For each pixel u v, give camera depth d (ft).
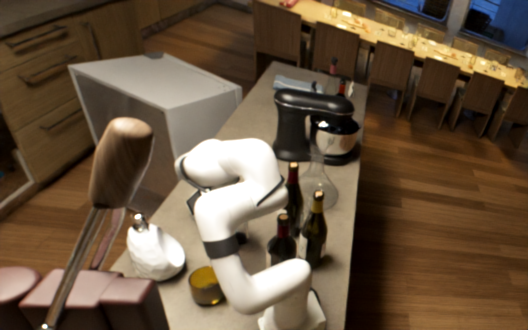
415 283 7.806
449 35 19.730
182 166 2.433
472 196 11.466
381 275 7.641
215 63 12.275
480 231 10.149
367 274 7.527
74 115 6.618
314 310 3.047
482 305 7.998
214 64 12.196
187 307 2.931
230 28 15.091
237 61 12.974
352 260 7.677
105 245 1.453
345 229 4.260
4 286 1.357
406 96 16.070
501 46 20.685
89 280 1.473
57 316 1.349
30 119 5.754
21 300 1.365
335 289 3.563
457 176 12.126
